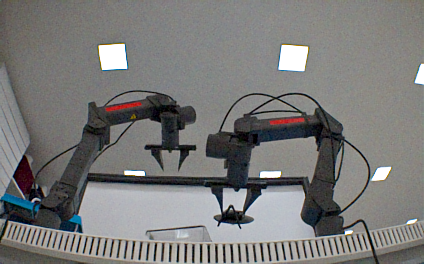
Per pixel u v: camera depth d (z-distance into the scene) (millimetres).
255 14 1873
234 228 1619
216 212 1700
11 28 1788
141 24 1896
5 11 1685
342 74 2167
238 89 2257
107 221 1599
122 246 457
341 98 2314
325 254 459
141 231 1570
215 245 476
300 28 1933
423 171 2998
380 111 2401
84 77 2137
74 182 641
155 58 2070
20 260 437
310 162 2787
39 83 2138
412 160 2851
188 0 1801
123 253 448
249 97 2305
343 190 3104
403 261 467
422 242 475
